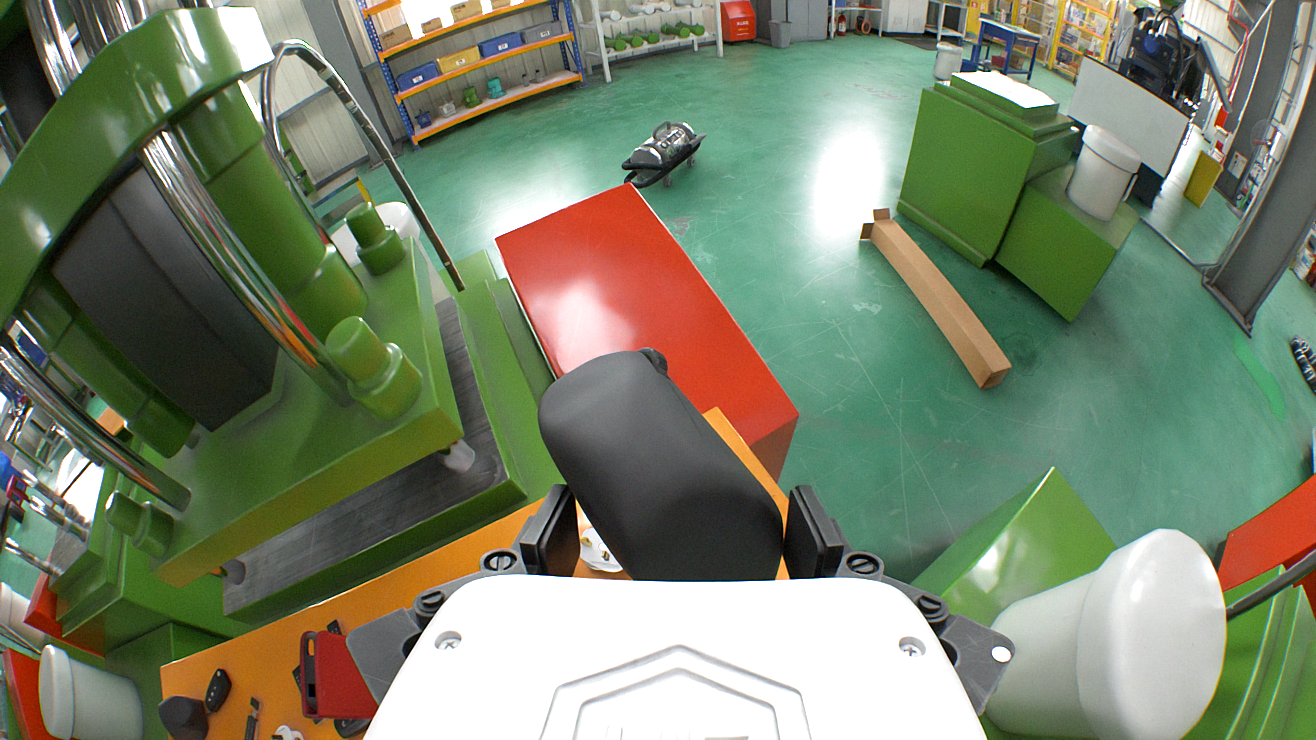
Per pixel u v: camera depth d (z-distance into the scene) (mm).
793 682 54
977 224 1644
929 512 1126
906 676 52
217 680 300
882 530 1123
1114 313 1455
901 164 2371
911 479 1200
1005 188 1411
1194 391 1088
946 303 1472
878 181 2245
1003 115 1260
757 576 148
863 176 2288
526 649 62
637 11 3739
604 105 3466
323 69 490
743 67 3926
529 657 61
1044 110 1264
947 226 1818
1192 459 921
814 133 2703
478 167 2975
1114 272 1626
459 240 2326
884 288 1704
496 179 2769
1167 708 144
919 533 1094
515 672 57
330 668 249
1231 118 2559
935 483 1177
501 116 3753
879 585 75
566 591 78
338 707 233
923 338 1521
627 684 56
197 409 327
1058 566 547
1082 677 252
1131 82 1578
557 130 3204
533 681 56
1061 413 1221
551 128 3260
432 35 2879
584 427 137
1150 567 252
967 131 1440
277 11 2185
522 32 3378
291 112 2901
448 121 3567
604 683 56
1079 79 2029
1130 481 985
